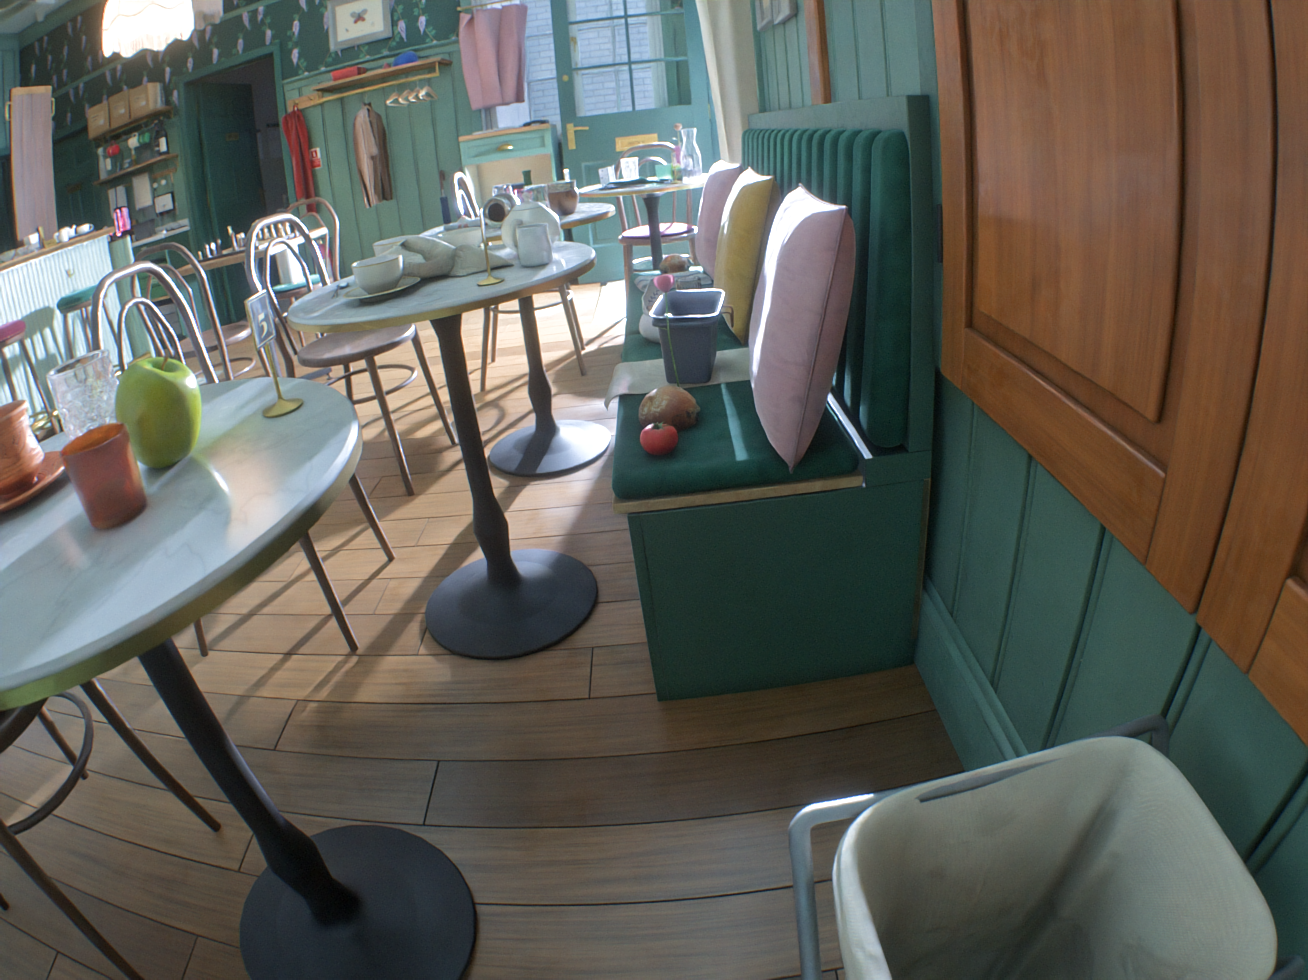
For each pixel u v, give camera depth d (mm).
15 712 507
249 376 3458
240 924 679
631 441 1172
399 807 971
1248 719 399
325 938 665
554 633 1393
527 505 1942
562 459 2152
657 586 1123
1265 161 332
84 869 674
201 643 1289
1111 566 624
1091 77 515
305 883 645
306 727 1131
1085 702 666
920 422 1059
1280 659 341
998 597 910
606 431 2347
